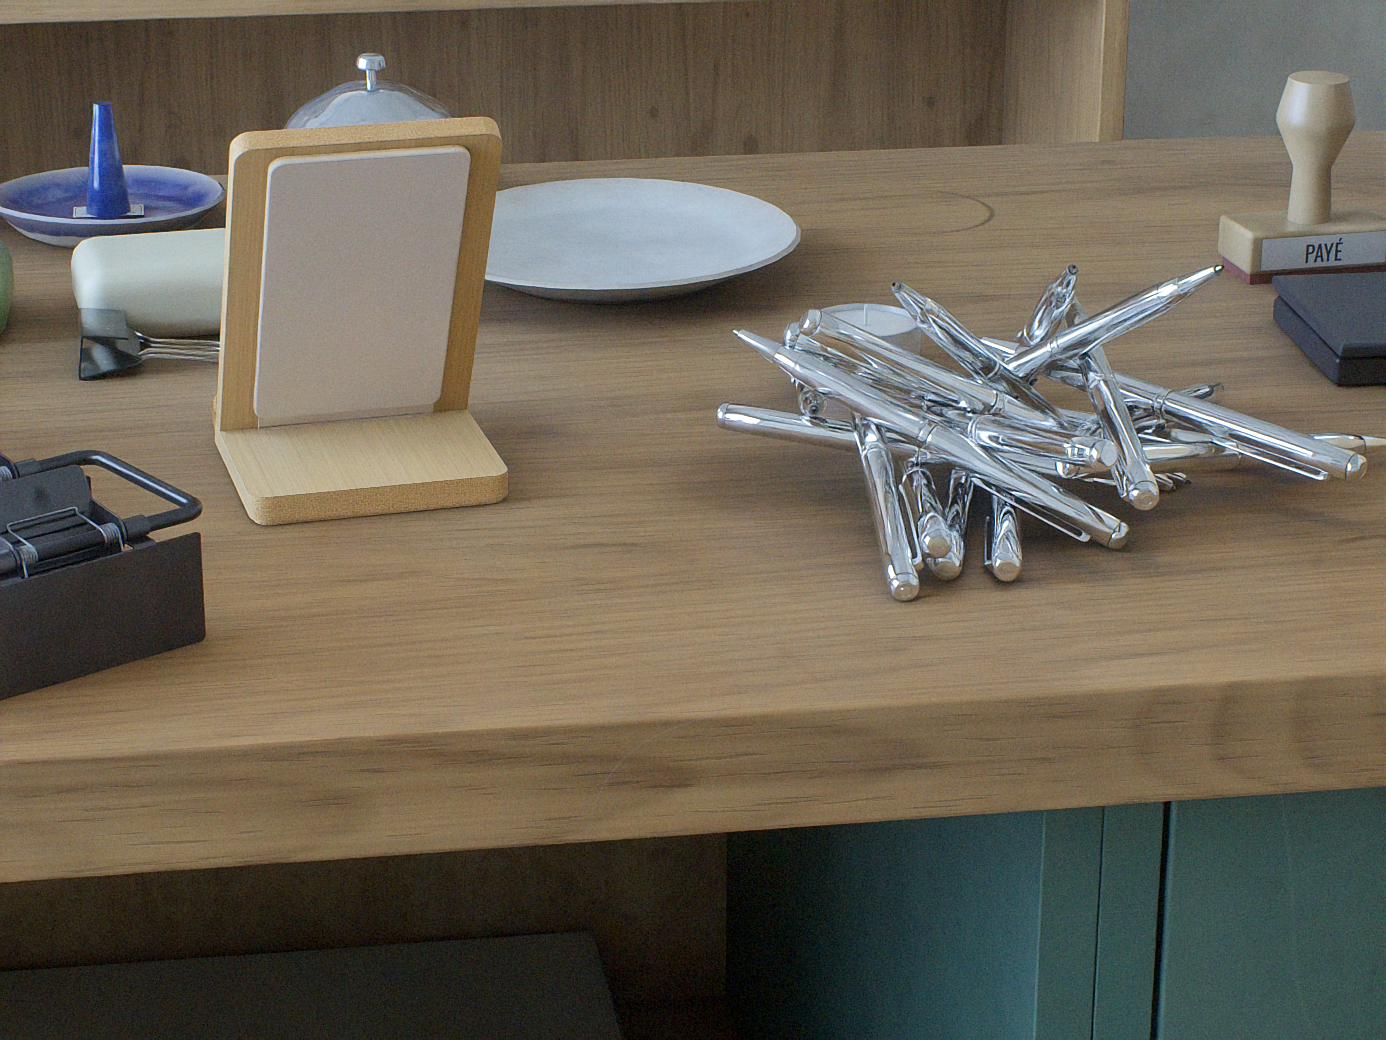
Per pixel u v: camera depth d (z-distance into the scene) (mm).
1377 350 1123
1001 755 901
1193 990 983
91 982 1461
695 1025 1528
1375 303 1164
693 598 956
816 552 990
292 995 1451
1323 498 1034
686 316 1206
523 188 1306
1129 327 1011
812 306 1218
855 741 892
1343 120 1231
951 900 1077
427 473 1024
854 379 1013
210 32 2576
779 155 1418
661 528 1008
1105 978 977
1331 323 1142
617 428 1092
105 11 2288
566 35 2622
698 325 1196
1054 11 2533
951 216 1330
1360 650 923
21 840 863
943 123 2699
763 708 886
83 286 1165
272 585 964
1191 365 1156
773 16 2644
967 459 1000
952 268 1263
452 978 1466
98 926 1490
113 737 866
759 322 1200
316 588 962
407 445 1047
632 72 2641
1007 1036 1011
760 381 1138
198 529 1006
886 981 1186
